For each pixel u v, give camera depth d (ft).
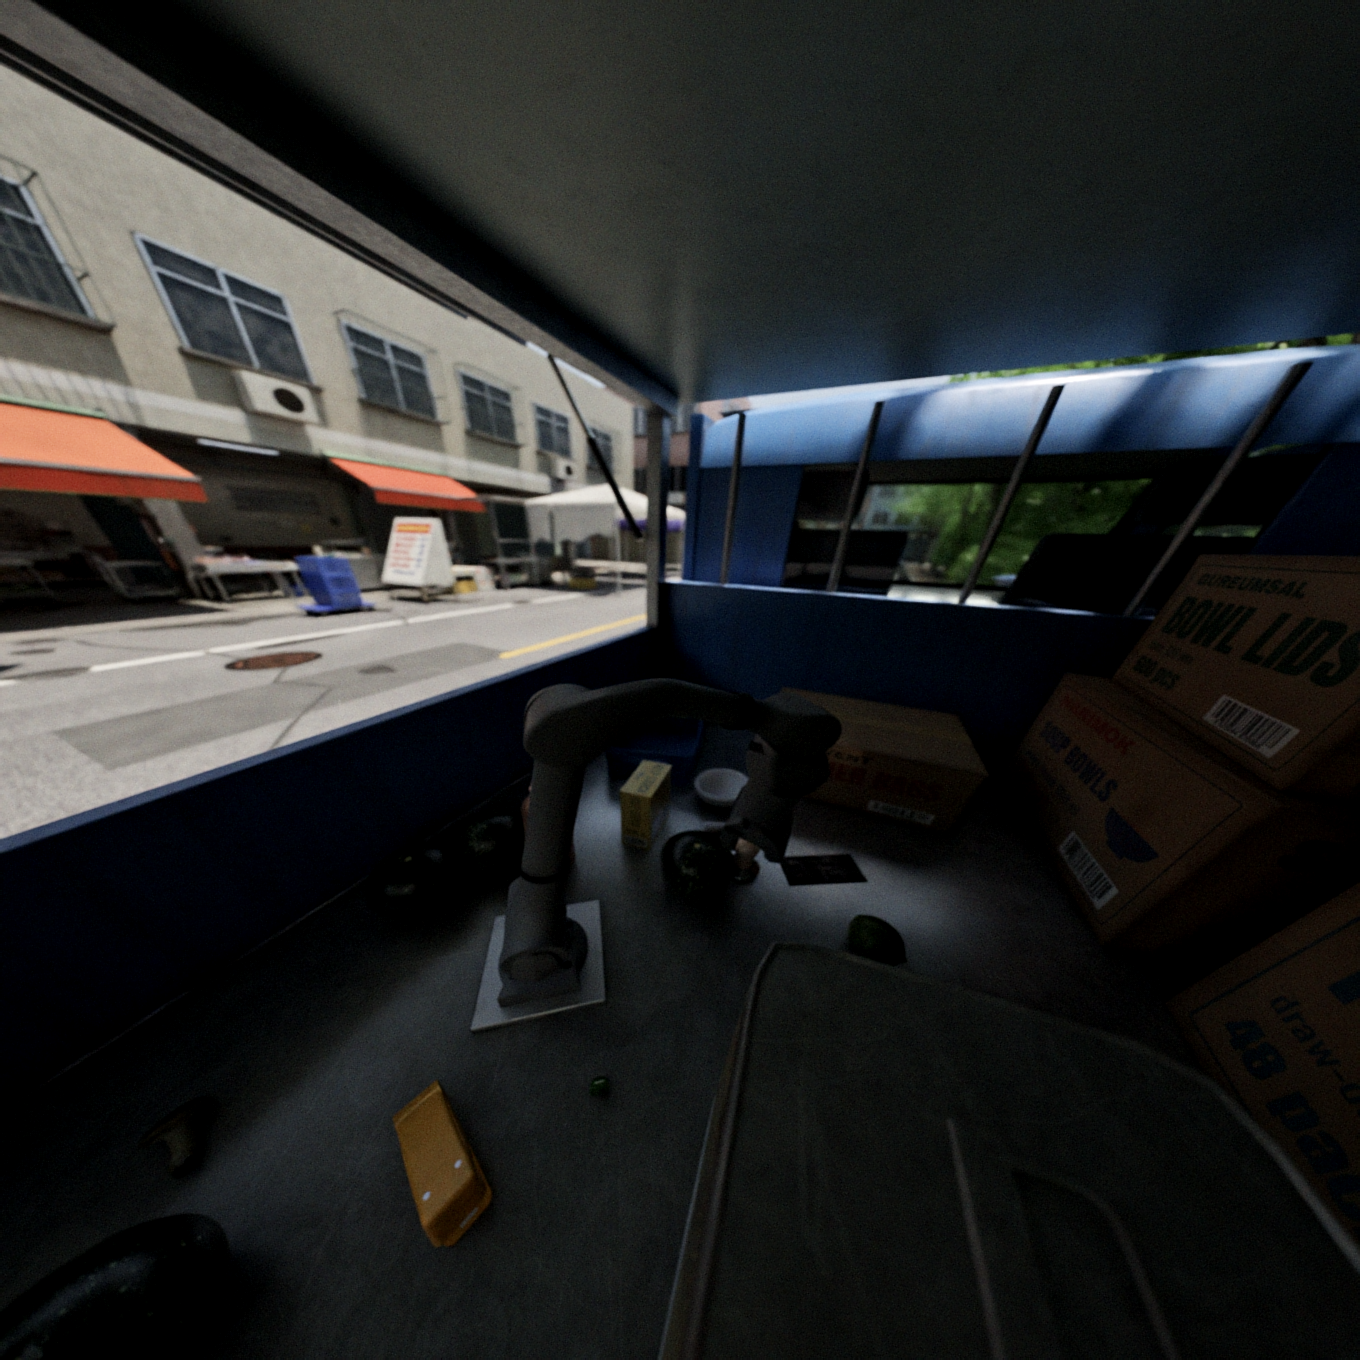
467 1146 1.064
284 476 30.896
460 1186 0.957
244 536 29.866
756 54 0.928
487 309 1.777
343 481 33.297
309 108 1.082
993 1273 0.469
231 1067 1.288
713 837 1.969
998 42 0.890
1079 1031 0.719
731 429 3.442
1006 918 1.909
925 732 2.644
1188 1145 0.584
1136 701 2.156
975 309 1.873
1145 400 2.447
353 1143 1.137
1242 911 1.482
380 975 1.569
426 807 2.206
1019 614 2.917
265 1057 1.315
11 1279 0.916
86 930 1.221
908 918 1.891
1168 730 1.806
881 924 1.685
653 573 3.814
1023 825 2.567
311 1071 1.285
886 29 0.875
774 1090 0.627
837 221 1.395
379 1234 0.991
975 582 2.970
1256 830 1.348
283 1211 1.020
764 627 3.775
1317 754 1.273
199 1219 0.887
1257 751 1.469
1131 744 1.946
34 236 14.293
